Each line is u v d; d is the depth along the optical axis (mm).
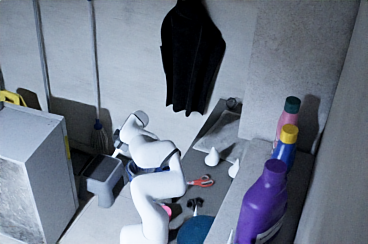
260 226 1069
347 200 405
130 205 3153
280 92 1436
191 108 2769
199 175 2176
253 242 1110
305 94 1402
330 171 704
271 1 1266
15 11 3003
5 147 2318
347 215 376
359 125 485
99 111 3249
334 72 1315
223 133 2450
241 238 1127
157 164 1363
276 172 1018
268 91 1452
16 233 2823
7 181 2390
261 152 1507
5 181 2398
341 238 367
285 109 1317
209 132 2448
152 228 1300
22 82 3418
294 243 1111
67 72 3147
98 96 3162
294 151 1235
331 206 529
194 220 1698
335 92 1353
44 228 2610
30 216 2539
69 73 3145
